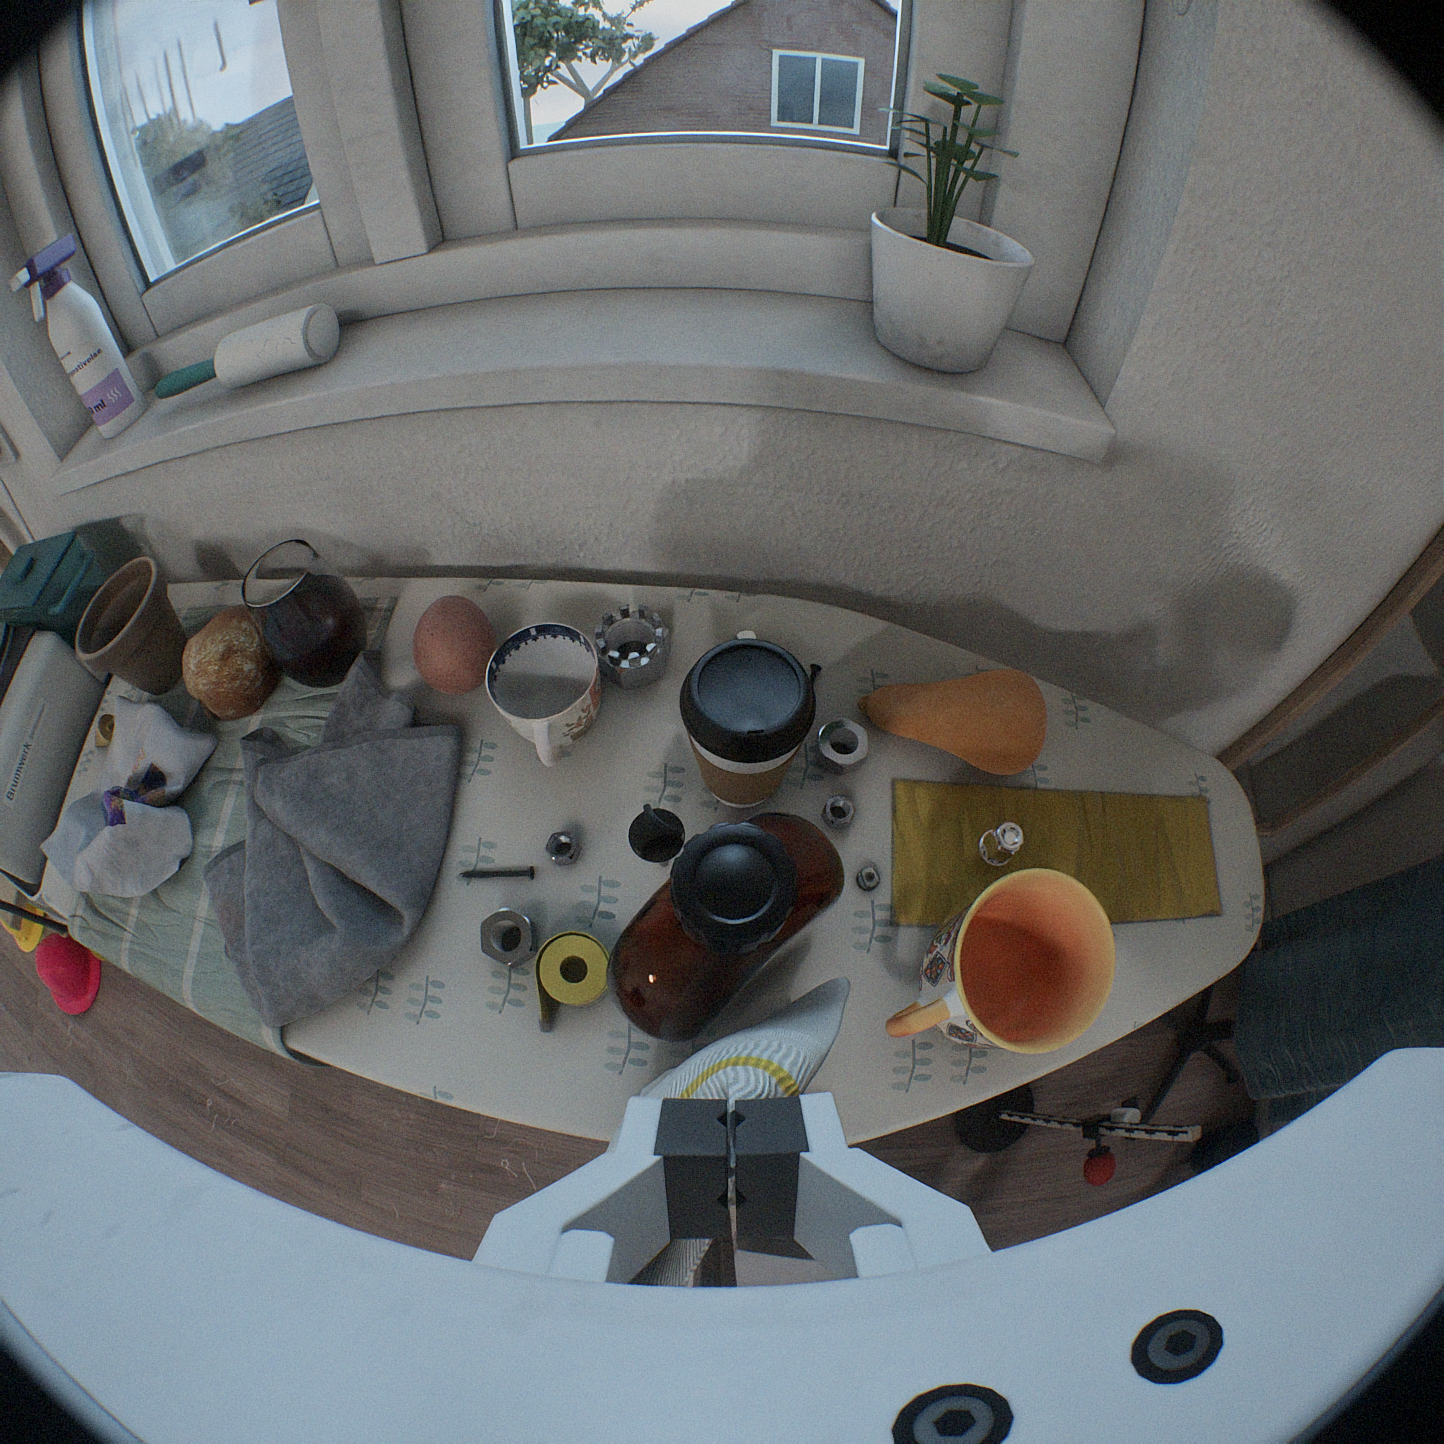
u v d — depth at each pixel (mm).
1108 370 305
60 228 195
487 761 402
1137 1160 881
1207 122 122
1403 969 368
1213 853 353
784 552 493
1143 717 628
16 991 949
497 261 357
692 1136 71
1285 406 257
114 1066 928
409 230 325
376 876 333
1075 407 314
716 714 295
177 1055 988
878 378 315
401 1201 898
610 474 439
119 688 441
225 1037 1034
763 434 394
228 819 377
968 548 458
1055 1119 752
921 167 287
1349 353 192
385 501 472
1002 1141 942
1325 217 124
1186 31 82
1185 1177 828
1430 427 186
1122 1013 307
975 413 321
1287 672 500
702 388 336
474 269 362
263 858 344
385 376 337
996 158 255
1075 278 308
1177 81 120
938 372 321
